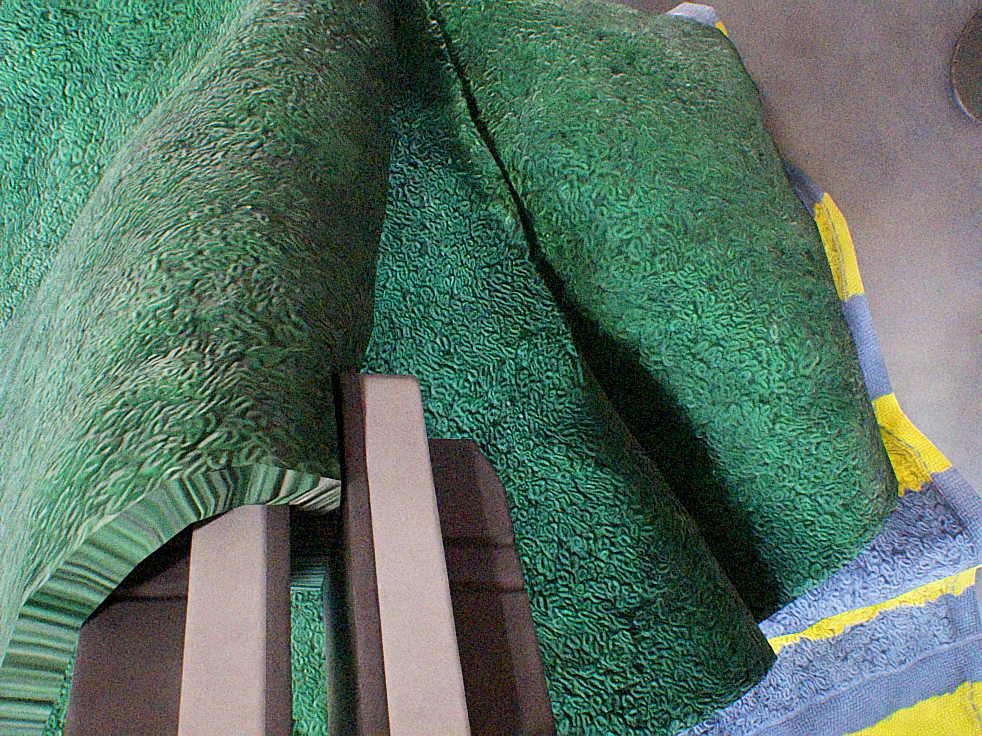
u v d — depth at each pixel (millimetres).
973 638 231
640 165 150
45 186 160
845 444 146
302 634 148
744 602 155
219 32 153
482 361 146
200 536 67
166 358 74
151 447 66
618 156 150
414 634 65
